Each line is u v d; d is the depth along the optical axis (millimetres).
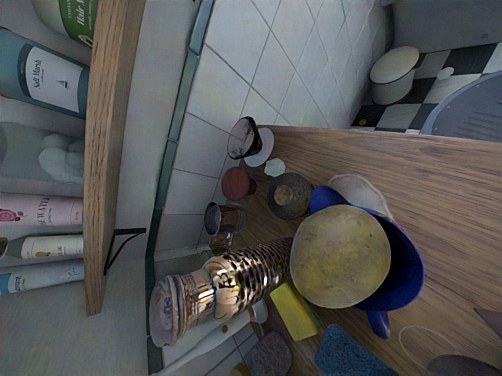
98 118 142
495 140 384
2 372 152
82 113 160
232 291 126
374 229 88
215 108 338
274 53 362
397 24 597
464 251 126
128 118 257
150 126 283
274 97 428
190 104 302
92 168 157
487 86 399
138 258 402
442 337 128
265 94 404
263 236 341
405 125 693
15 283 187
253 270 152
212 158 396
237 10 272
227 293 124
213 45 277
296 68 429
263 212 351
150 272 368
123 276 341
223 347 279
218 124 361
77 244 220
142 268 380
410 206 161
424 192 153
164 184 343
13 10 138
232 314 124
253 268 155
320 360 191
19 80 117
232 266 143
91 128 142
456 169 136
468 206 128
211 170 411
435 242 142
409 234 159
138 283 340
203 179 409
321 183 248
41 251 192
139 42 220
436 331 132
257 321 293
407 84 622
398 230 97
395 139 178
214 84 312
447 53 586
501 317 98
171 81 270
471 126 425
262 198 359
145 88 252
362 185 201
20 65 113
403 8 506
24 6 142
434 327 133
